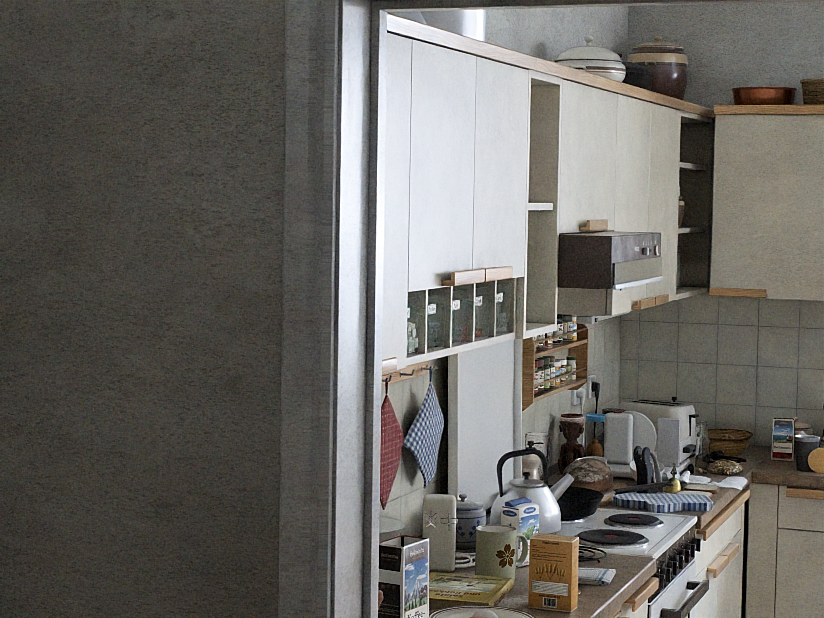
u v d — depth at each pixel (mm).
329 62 2140
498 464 4541
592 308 4930
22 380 2345
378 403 2280
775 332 6231
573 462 5231
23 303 2337
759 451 6142
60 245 2311
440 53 3434
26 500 2354
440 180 3465
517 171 3970
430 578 3893
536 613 3691
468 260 3655
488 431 4797
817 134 5816
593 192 4650
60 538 2338
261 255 2204
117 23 2260
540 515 4494
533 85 4316
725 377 6306
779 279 5890
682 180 6303
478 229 3712
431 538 4021
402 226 3269
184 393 2256
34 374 2338
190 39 2223
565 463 5561
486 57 3704
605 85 4672
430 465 4327
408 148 3283
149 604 2294
